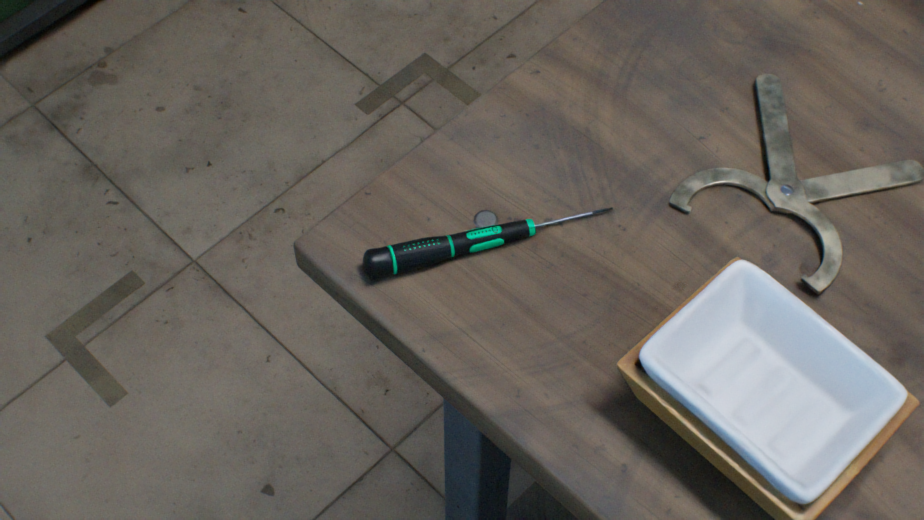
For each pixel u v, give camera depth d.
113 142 1.868
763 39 0.817
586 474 0.646
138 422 1.613
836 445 0.615
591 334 0.692
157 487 1.563
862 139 0.771
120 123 1.889
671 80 0.796
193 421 1.614
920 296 0.708
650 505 0.637
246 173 1.838
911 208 0.742
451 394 0.682
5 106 1.906
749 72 0.801
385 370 1.659
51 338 1.679
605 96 0.788
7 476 1.567
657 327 0.652
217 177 1.833
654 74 0.799
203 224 1.787
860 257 0.722
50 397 1.631
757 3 0.836
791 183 0.742
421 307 0.701
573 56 0.807
